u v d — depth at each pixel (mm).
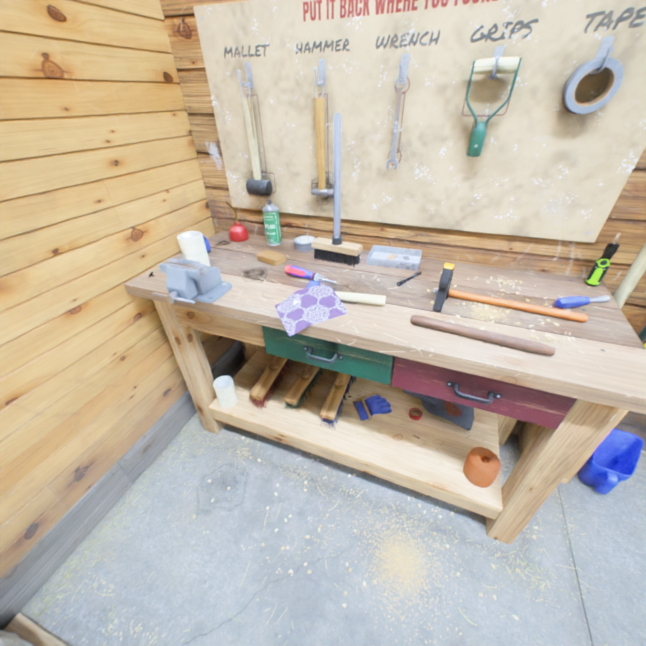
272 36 1076
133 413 1402
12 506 1048
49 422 1092
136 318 1315
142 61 1140
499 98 956
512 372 787
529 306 968
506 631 1082
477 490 1222
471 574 1200
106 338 1213
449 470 1286
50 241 985
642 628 1093
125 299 1252
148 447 1525
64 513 1212
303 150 1239
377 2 940
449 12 899
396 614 1114
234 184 1431
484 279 1154
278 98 1171
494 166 1049
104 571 1233
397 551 1258
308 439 1408
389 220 1267
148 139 1212
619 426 1429
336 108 1121
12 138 866
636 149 916
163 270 1018
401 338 889
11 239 902
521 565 1222
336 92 1095
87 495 1283
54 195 972
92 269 1115
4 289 910
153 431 1532
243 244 1466
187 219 1459
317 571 1212
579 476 1478
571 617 1110
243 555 1258
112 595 1176
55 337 1052
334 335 934
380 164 1167
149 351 1411
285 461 1566
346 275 1201
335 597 1152
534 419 878
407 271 1218
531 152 997
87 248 1086
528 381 785
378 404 1520
